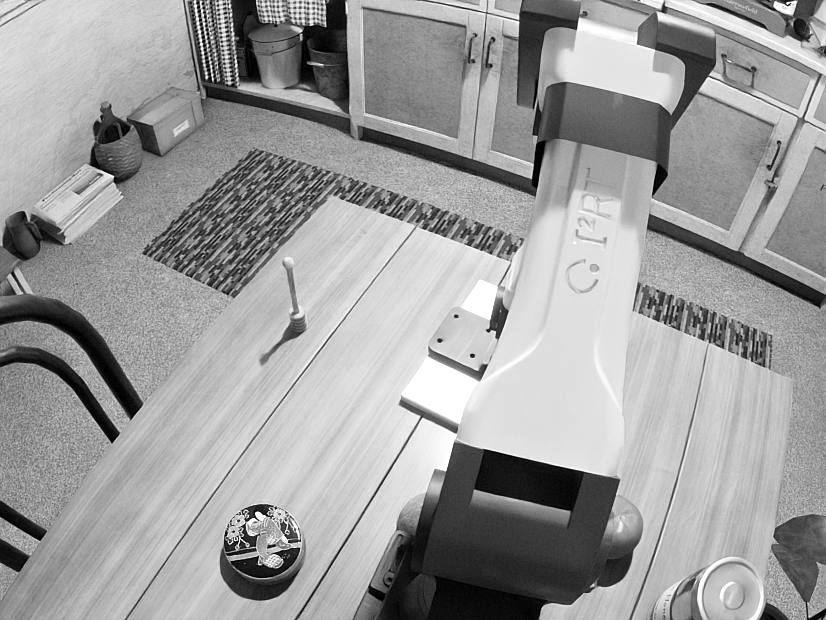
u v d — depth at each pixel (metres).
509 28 1.568
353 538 0.515
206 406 0.598
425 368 0.625
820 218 1.504
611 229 0.212
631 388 0.629
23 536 1.149
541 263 0.217
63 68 1.683
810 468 1.343
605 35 0.275
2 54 1.390
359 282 0.718
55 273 1.737
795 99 1.294
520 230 1.905
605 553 0.213
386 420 0.598
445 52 1.740
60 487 1.255
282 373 0.630
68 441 1.343
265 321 0.675
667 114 0.214
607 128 0.212
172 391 0.607
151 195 1.998
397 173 2.082
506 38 1.605
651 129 0.210
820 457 1.364
